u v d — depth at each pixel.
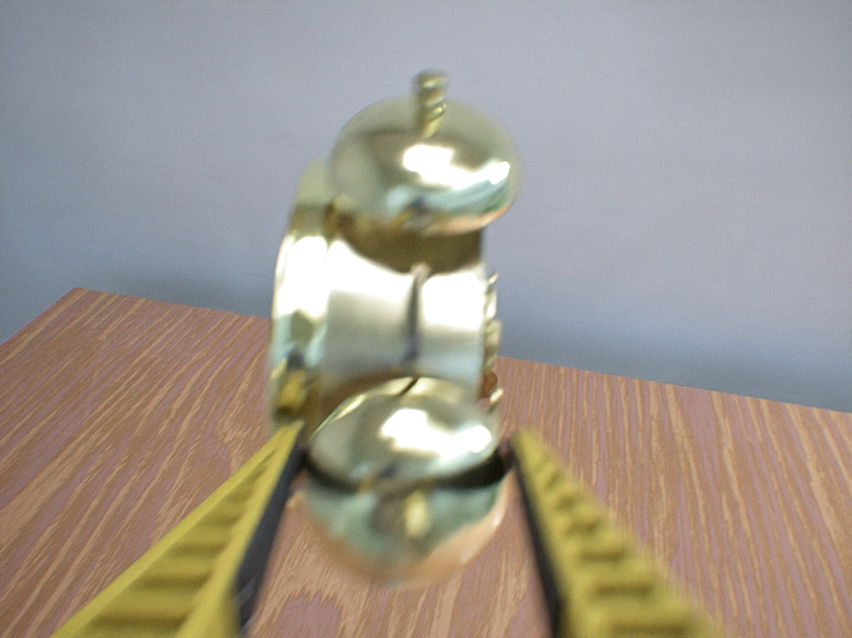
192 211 1.012
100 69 0.915
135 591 0.099
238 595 0.101
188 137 0.946
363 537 0.140
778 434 0.821
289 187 0.959
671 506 0.716
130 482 0.703
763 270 0.891
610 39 0.775
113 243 1.073
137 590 0.099
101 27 0.883
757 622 0.608
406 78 0.843
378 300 0.164
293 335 0.161
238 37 0.856
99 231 1.066
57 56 0.917
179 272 1.080
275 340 0.160
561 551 0.109
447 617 0.595
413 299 0.149
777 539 0.687
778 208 0.843
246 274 1.057
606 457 0.772
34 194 1.051
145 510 0.674
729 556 0.666
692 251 0.896
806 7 0.722
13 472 0.705
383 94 0.860
